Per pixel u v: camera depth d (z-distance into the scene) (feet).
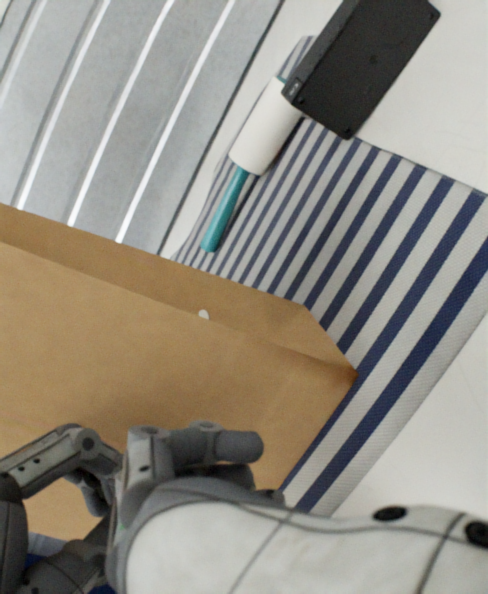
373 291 1.107
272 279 1.534
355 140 1.366
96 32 2.158
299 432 1.096
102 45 2.194
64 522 1.097
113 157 2.452
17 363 0.876
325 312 1.243
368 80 1.262
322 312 1.254
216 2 2.249
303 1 2.090
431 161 1.068
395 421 0.923
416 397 0.897
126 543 0.406
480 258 0.861
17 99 2.185
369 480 0.942
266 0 2.308
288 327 1.206
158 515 0.393
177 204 2.661
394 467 0.898
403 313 1.000
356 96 1.287
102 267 1.012
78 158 2.401
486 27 1.003
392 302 1.040
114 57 2.236
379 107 1.313
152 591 0.374
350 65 1.228
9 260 0.791
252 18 2.332
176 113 2.452
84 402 0.945
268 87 1.620
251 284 1.648
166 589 0.365
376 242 1.149
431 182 1.043
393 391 0.954
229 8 2.283
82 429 0.799
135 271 1.052
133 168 2.507
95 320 0.873
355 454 0.987
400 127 1.204
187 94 2.419
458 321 0.865
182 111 2.450
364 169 1.282
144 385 0.956
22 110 2.215
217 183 2.253
